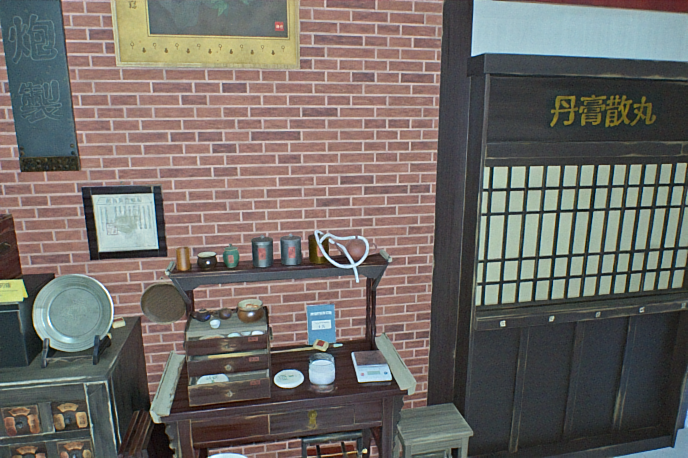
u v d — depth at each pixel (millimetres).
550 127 2048
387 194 2026
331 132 1918
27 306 1514
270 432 1686
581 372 2393
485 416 2334
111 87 1722
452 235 2123
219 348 1632
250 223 1936
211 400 1599
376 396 1704
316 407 1700
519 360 2280
